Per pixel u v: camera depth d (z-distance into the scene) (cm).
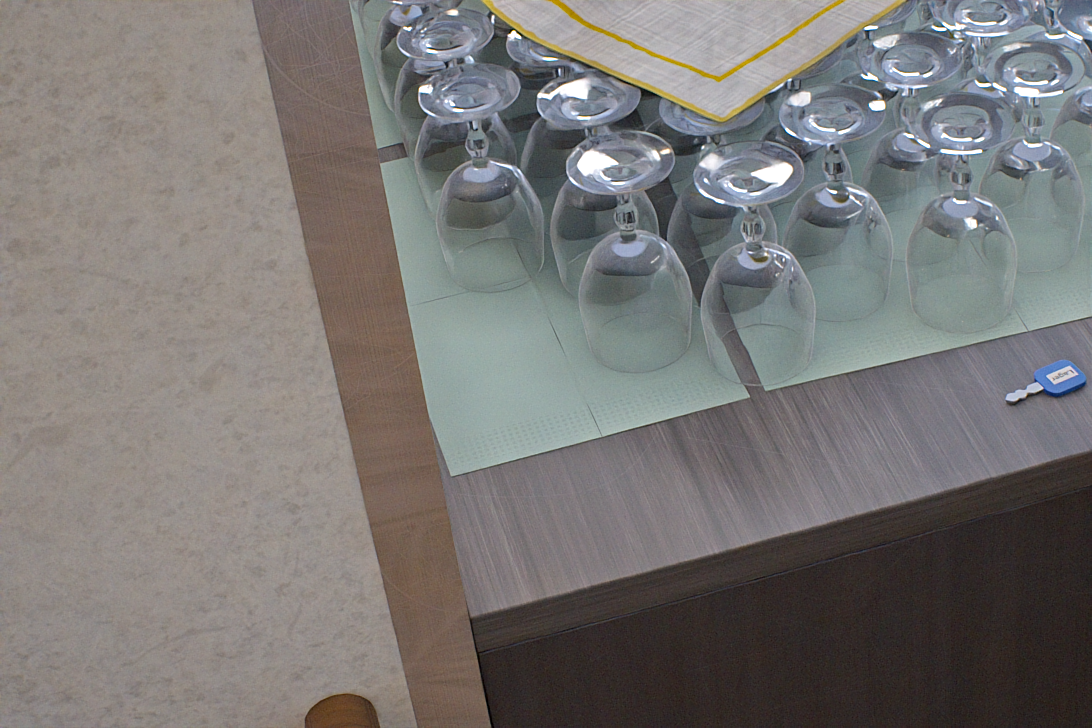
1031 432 119.2
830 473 118.6
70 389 97.7
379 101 153.8
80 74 88.2
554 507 119.0
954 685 126.8
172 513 103.6
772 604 118.3
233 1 88.0
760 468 119.6
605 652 117.2
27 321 94.9
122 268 94.5
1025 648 126.5
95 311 95.5
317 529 106.6
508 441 123.6
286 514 105.5
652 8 133.7
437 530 108.4
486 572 115.6
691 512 117.4
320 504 105.7
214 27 88.5
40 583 104.2
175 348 97.8
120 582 105.5
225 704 112.4
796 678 122.6
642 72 127.9
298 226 95.5
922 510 116.8
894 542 117.8
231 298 97.0
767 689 122.5
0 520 101.2
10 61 87.0
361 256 97.2
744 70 126.9
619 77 127.8
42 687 108.5
